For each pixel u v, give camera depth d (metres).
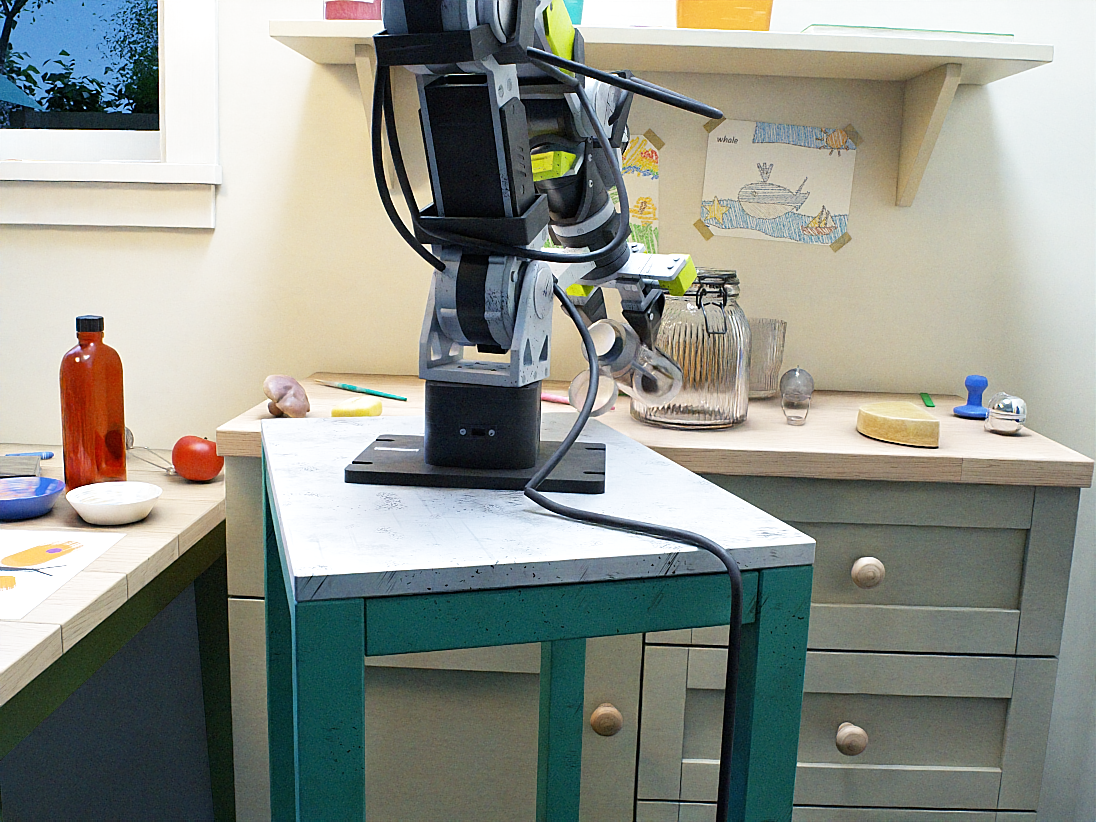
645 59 1.322
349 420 0.962
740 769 0.661
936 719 1.159
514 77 0.716
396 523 0.646
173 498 1.277
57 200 1.470
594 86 0.834
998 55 1.202
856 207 1.451
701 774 1.170
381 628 0.570
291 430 0.910
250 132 1.459
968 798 1.166
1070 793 1.591
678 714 1.159
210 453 1.340
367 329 1.501
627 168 1.451
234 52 1.441
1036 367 1.481
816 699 1.159
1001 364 1.482
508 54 0.675
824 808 1.173
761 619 0.637
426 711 1.176
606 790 1.177
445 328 0.773
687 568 0.616
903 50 1.205
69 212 1.472
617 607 0.609
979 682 1.142
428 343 0.766
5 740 0.878
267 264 1.490
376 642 0.571
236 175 1.470
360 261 1.485
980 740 1.162
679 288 0.930
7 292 1.508
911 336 1.479
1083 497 1.511
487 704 1.172
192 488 1.326
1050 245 1.452
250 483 1.128
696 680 1.151
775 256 1.466
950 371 1.486
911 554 1.128
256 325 1.505
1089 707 1.566
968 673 1.141
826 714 1.162
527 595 0.592
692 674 1.150
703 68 1.380
